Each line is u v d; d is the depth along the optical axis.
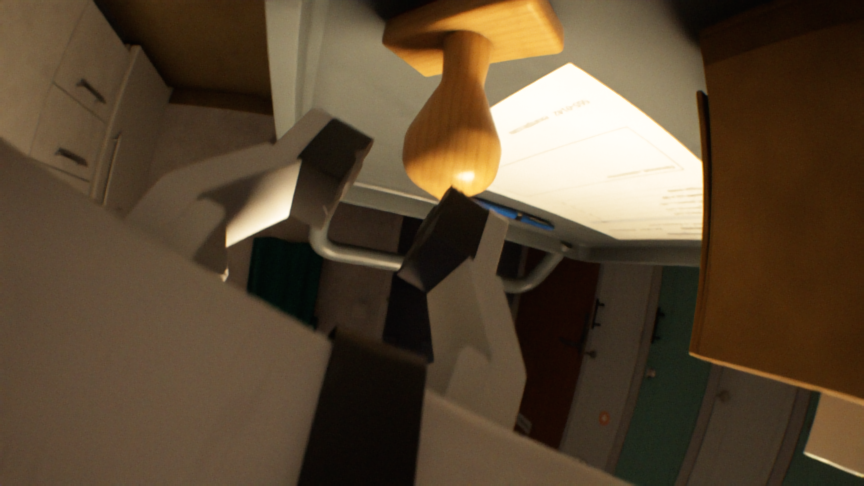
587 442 1.293
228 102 1.770
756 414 0.675
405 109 0.207
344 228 2.054
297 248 1.930
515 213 0.406
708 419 0.825
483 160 0.100
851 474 0.357
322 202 0.071
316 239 0.463
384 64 0.158
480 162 0.100
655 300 1.097
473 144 0.098
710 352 0.075
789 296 0.054
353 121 0.238
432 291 0.081
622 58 0.109
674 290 1.022
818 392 0.506
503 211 0.400
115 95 1.106
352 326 2.135
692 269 0.957
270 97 1.807
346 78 0.177
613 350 1.258
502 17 0.090
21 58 0.505
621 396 1.181
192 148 1.756
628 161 0.201
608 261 0.466
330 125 0.068
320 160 0.064
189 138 1.742
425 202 0.440
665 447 0.951
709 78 0.070
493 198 0.381
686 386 0.926
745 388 0.726
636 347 1.153
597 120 0.164
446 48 0.106
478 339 0.065
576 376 1.563
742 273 0.067
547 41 0.096
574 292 1.706
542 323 2.008
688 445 0.871
